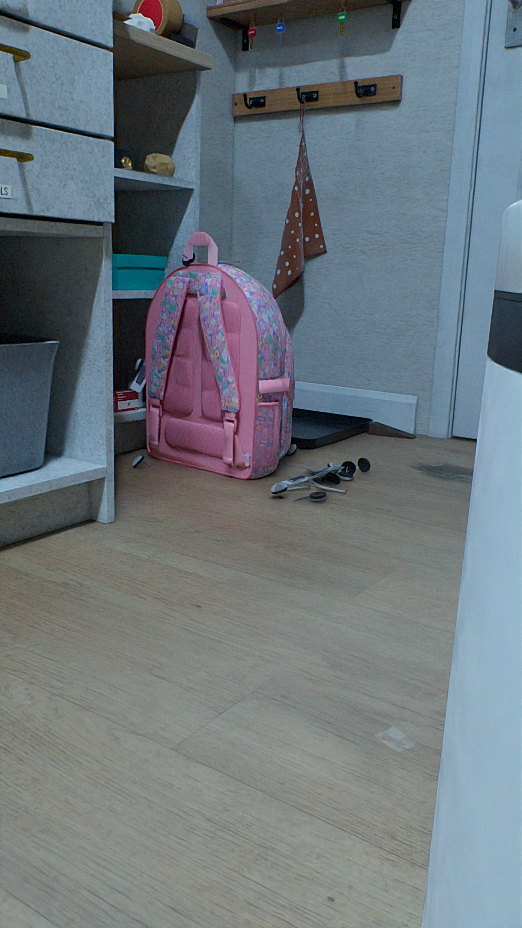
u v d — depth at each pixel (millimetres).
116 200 1920
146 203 1875
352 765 684
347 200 2126
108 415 1260
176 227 1837
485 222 1932
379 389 2171
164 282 1647
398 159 2026
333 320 2214
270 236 2282
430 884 234
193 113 1754
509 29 1820
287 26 2136
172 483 1555
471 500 215
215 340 1547
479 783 189
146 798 633
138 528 1281
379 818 619
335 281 2189
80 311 1246
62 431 1320
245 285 1535
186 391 1648
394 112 2010
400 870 566
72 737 711
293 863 569
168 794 638
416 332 2081
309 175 2151
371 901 537
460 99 1899
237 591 1045
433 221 2003
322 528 1314
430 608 1013
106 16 1107
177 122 1783
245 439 1578
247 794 642
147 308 1931
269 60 2185
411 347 2096
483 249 1946
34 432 1202
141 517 1338
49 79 1046
